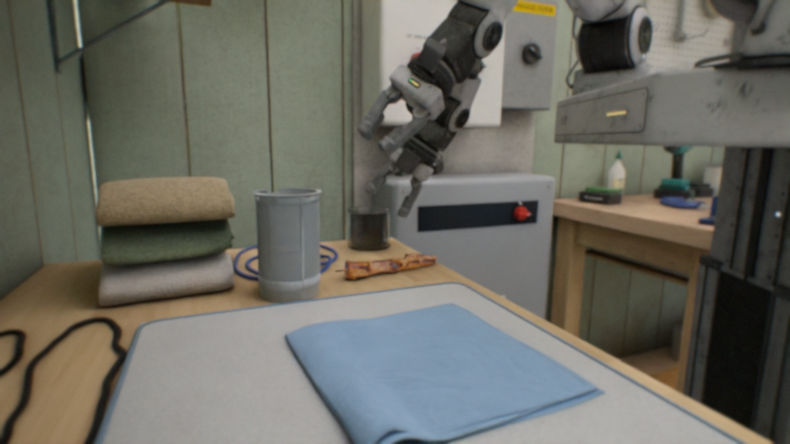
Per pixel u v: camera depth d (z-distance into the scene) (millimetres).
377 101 590
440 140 769
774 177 639
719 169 1733
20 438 302
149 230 560
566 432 304
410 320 478
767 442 307
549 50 1346
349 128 1258
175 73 1071
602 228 1412
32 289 593
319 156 1238
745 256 691
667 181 1574
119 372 387
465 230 1238
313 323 478
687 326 1154
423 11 1109
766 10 410
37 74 740
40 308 528
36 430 311
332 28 1196
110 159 1048
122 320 496
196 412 322
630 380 370
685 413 328
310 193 544
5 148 606
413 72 568
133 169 1070
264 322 479
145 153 1074
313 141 1225
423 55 499
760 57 423
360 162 1274
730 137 451
